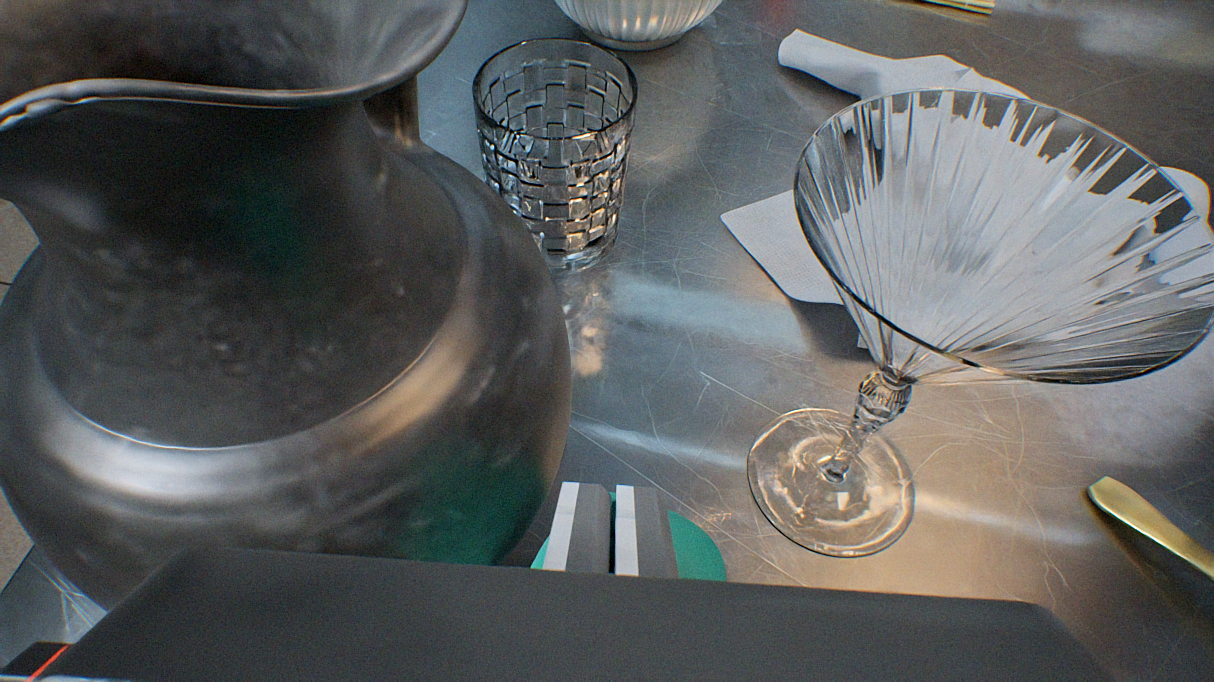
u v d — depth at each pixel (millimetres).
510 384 218
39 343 204
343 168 176
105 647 67
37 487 195
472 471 210
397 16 162
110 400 189
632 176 475
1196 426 378
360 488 193
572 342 402
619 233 447
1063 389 390
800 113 513
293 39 199
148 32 198
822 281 426
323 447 191
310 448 191
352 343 193
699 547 261
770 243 443
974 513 350
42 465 194
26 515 202
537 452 234
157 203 148
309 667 66
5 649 310
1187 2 597
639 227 450
